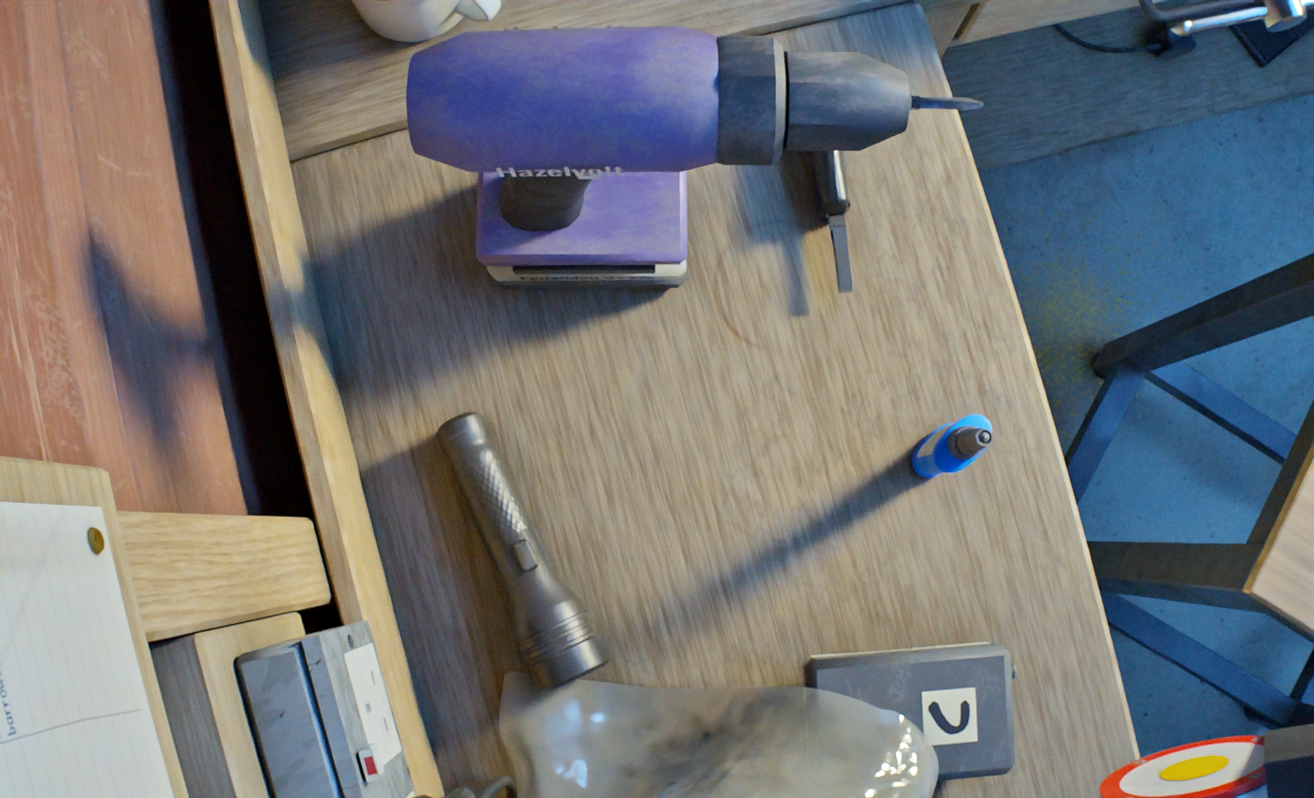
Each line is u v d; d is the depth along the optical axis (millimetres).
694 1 769
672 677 725
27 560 340
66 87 559
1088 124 1473
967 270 750
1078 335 1649
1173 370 1506
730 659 726
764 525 734
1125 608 1475
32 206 490
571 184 585
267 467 743
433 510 736
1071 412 1640
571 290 749
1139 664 1603
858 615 729
